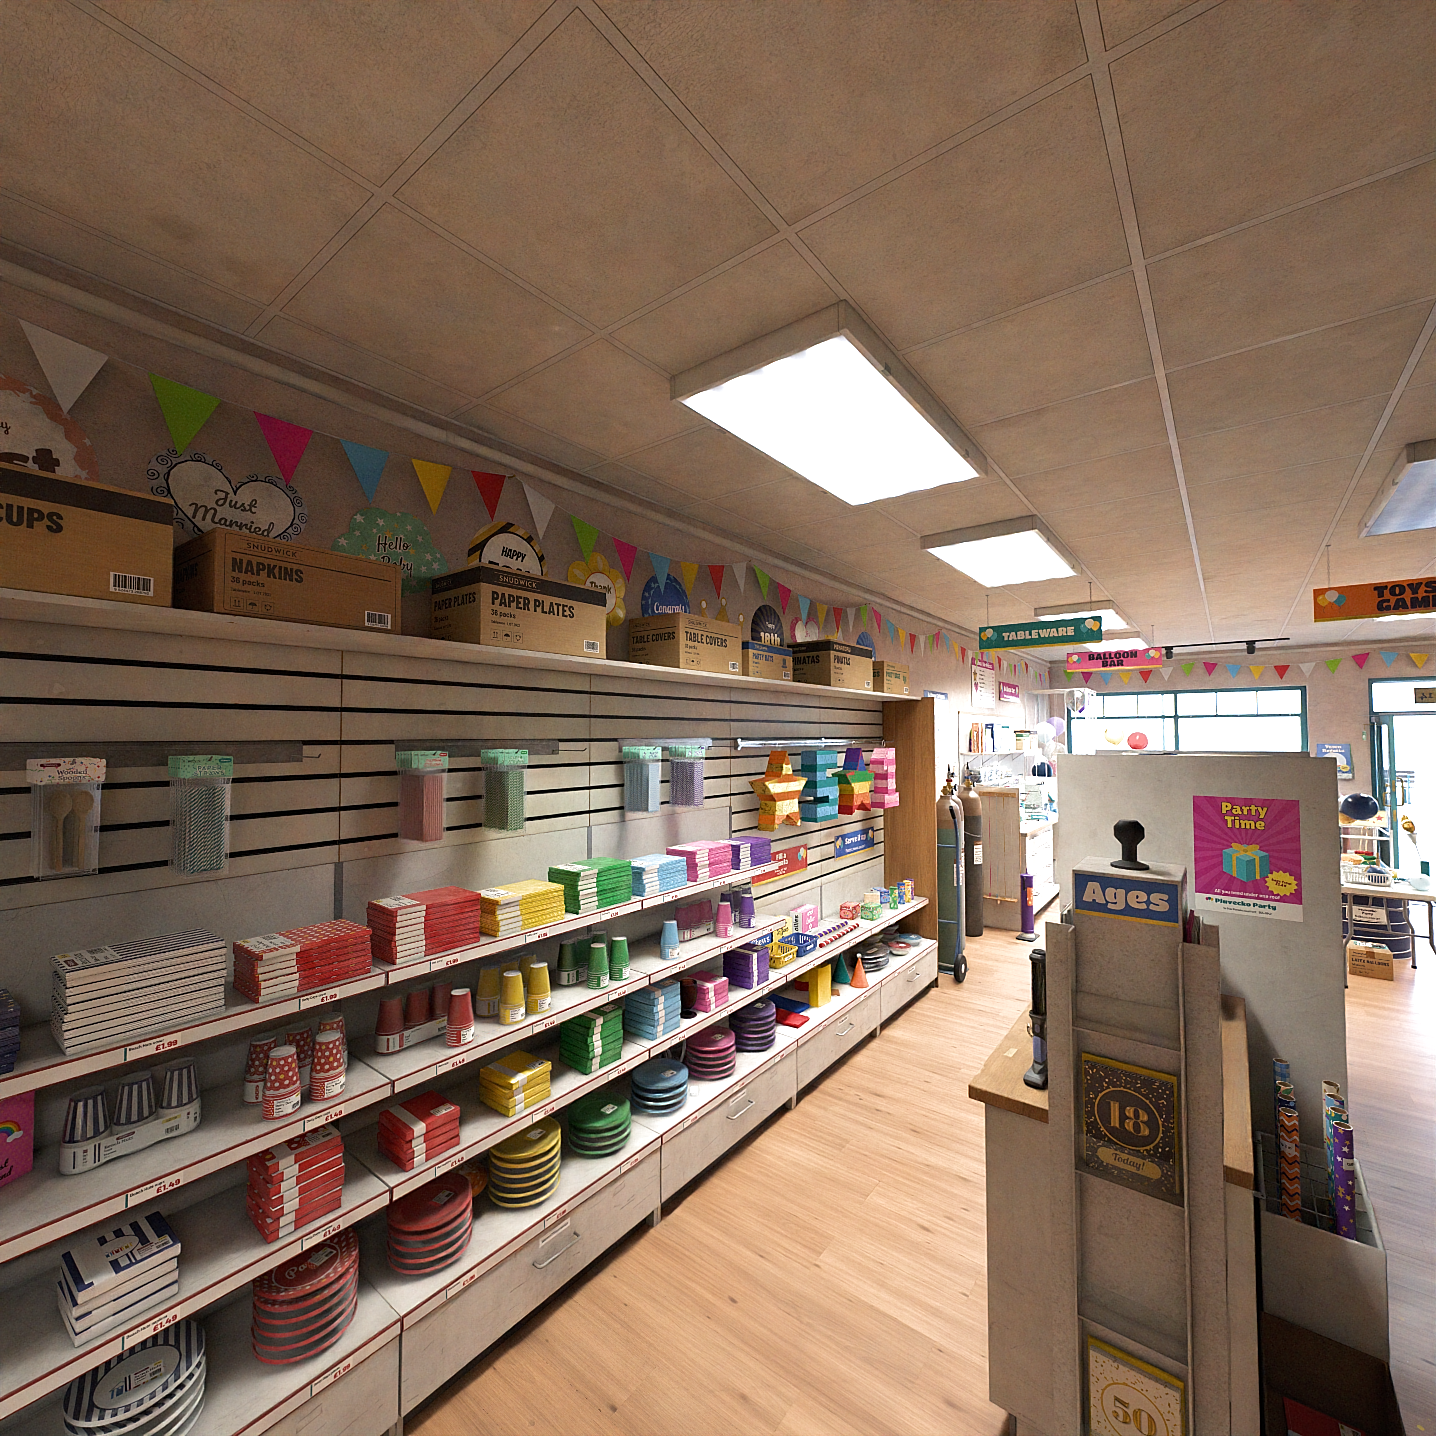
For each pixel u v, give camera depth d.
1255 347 1.907
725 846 3.064
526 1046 2.509
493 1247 1.945
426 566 2.238
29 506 1.284
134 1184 1.362
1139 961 1.117
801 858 4.118
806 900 4.167
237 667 1.804
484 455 2.420
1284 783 2.328
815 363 1.851
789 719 4.053
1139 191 1.358
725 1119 2.808
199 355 1.770
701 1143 2.680
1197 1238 1.060
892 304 1.713
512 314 1.750
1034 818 7.236
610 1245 2.284
